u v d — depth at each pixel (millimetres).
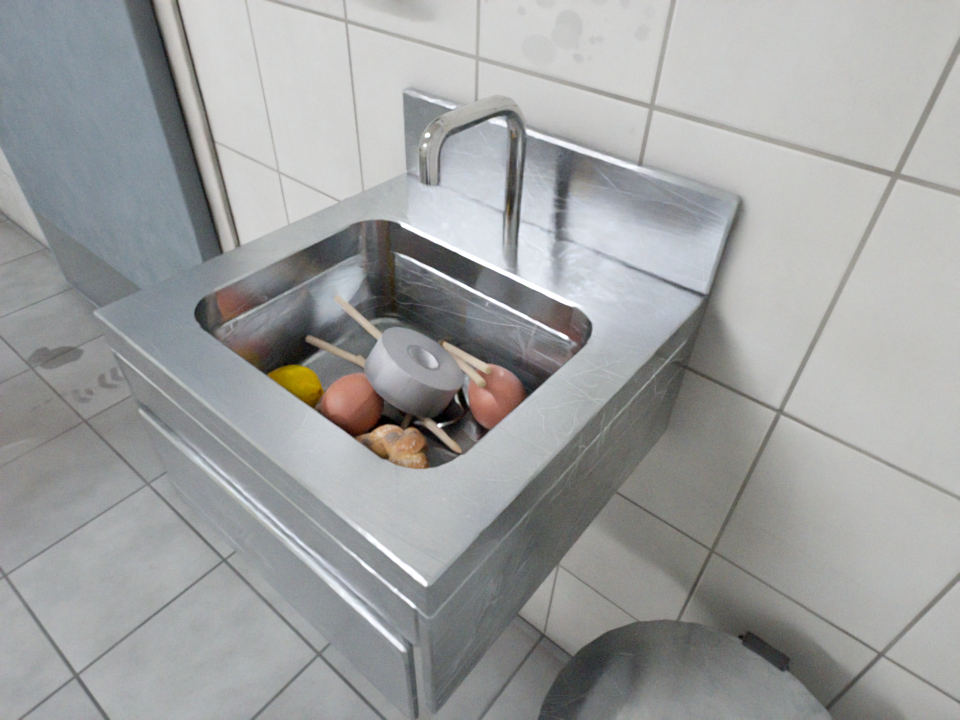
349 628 501
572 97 597
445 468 429
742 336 608
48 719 1064
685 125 541
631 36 532
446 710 1097
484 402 613
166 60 1000
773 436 643
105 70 1067
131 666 1134
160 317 542
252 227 1137
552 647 1187
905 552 612
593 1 538
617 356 525
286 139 932
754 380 624
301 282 658
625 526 875
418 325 756
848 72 447
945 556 587
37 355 1751
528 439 452
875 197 476
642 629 721
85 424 1565
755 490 694
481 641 504
